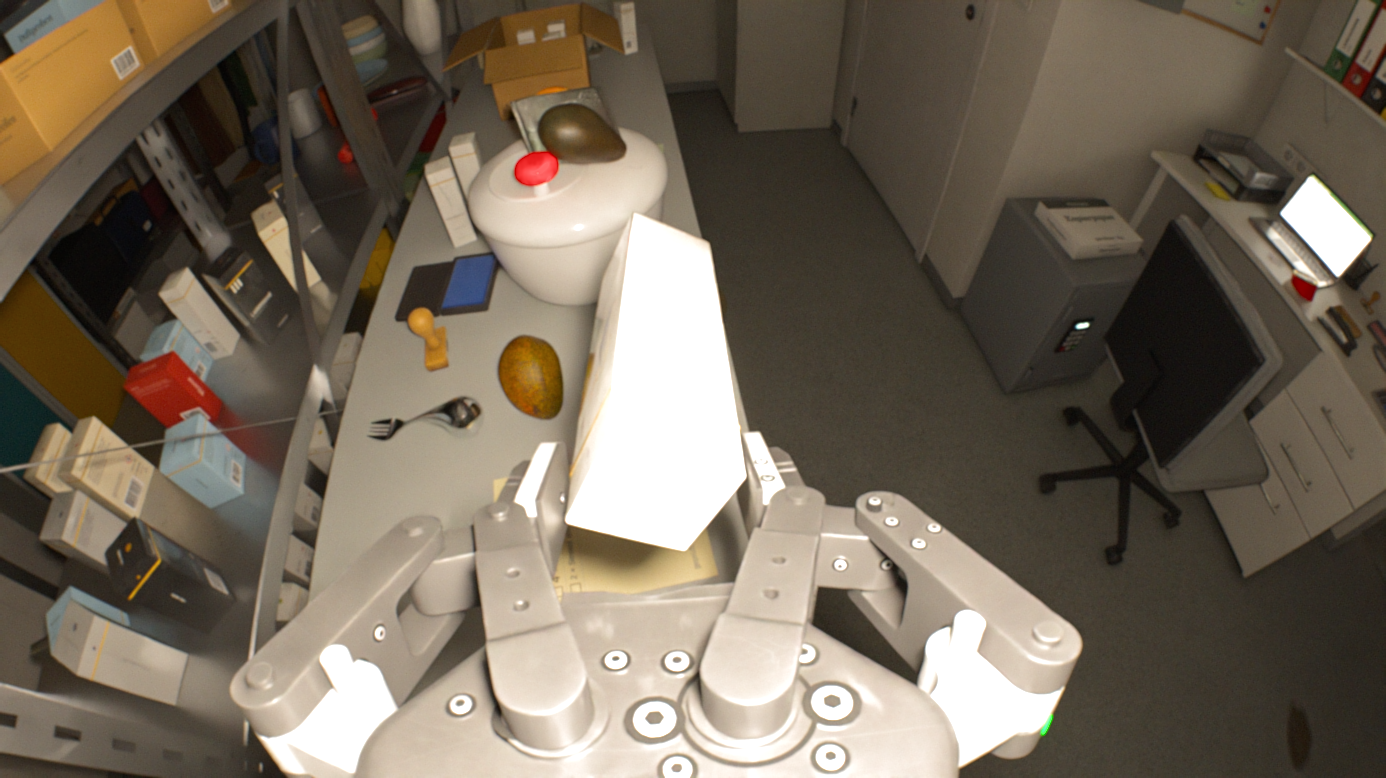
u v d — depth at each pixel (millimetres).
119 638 265
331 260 683
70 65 223
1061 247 1391
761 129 2741
